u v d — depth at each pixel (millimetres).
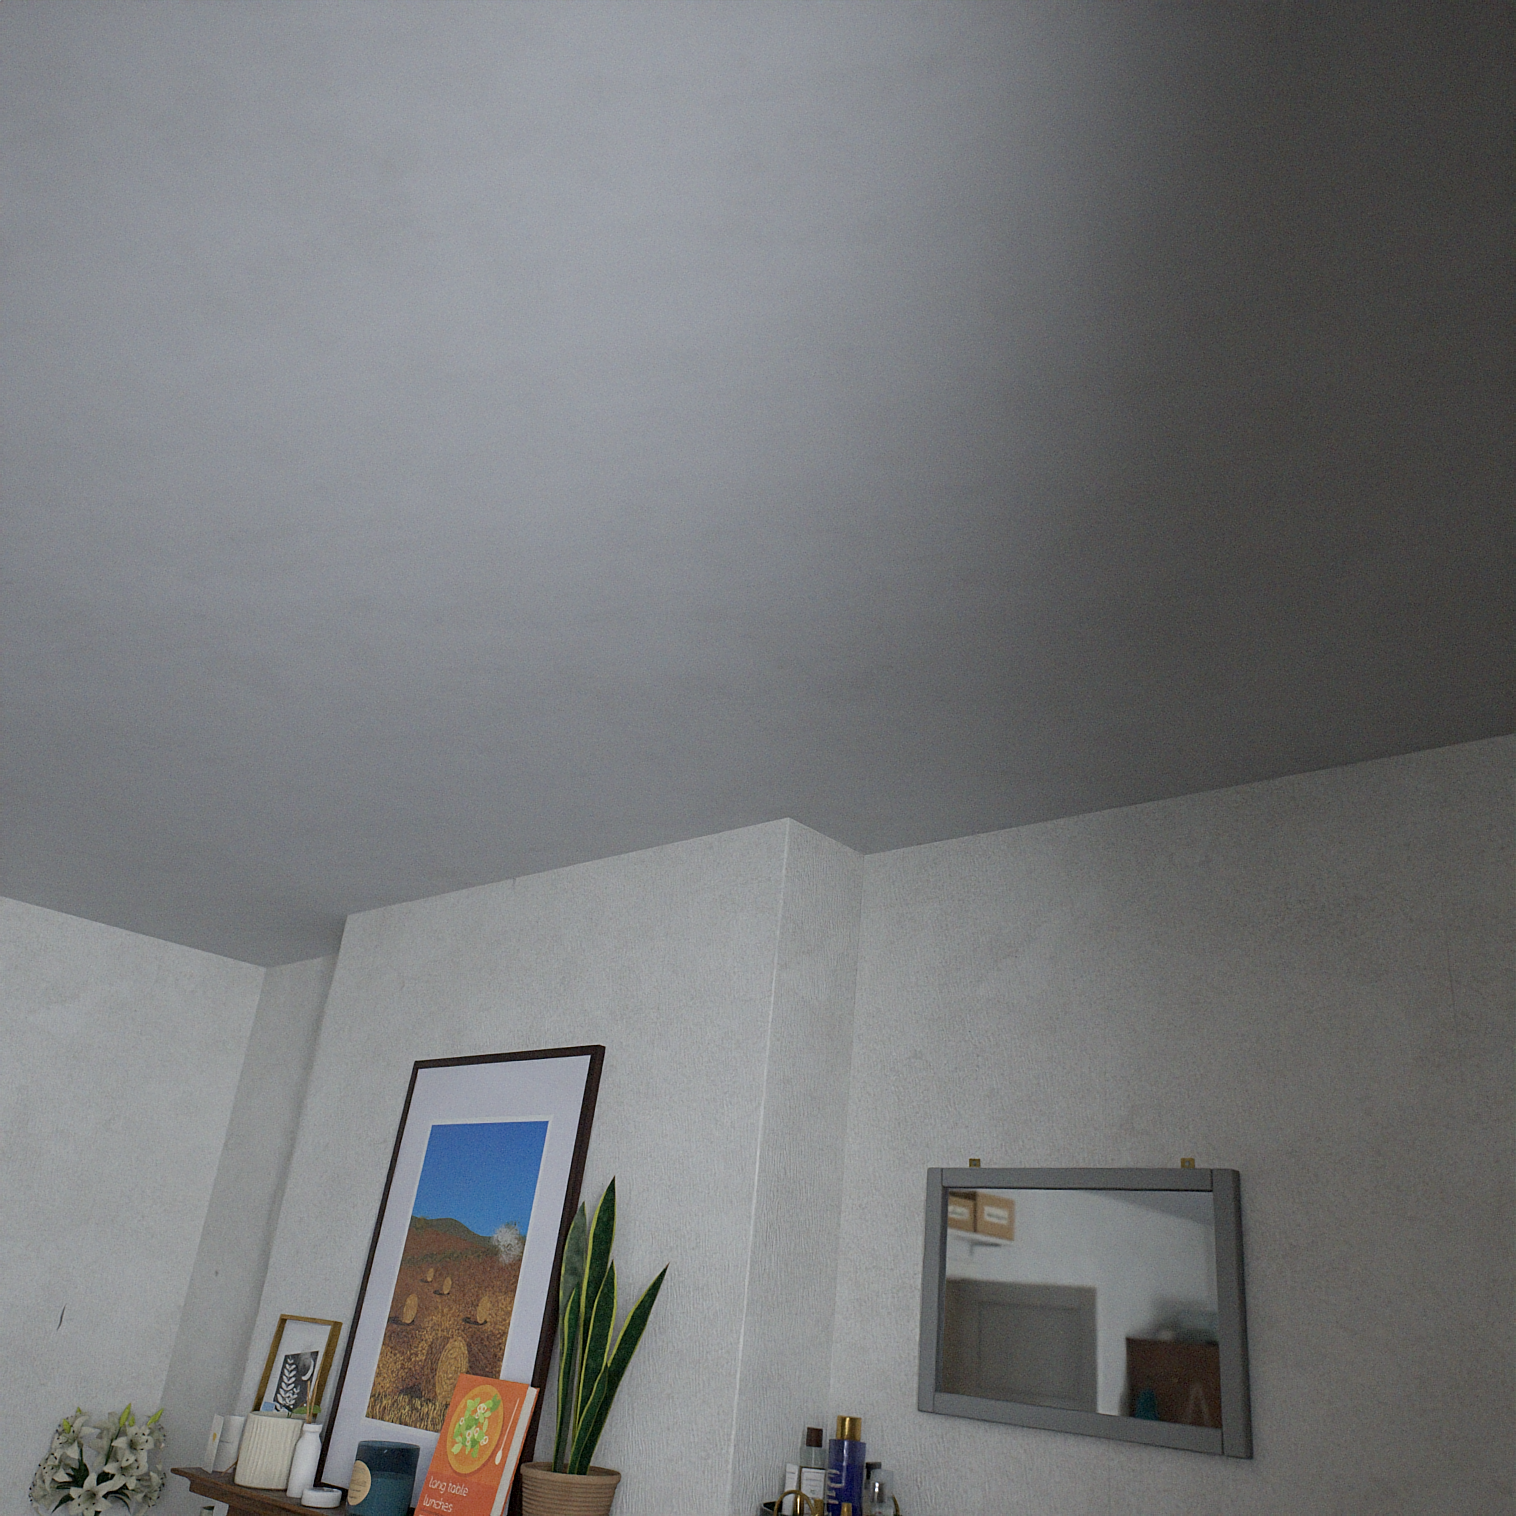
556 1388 2398
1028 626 1768
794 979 2435
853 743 2172
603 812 2587
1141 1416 1916
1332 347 1240
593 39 1015
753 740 2199
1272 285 1177
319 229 1225
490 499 1611
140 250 1274
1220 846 2162
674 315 1284
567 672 2030
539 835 2751
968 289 1216
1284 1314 1851
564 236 1203
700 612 1818
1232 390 1307
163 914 3678
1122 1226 2032
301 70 1067
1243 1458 1797
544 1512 2097
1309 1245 1861
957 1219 2225
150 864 3229
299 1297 3032
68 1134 3672
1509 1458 1626
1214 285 1183
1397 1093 1853
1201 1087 2042
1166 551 1575
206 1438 3501
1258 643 1752
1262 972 2042
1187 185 1087
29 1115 3609
